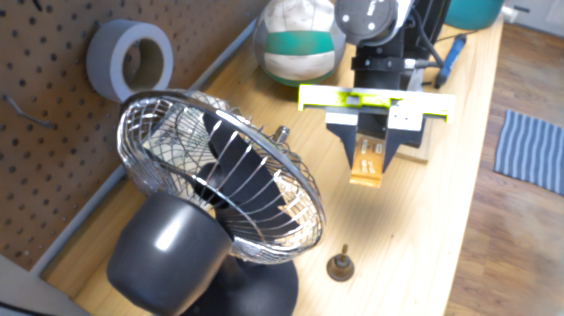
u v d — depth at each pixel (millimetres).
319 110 844
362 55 421
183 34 631
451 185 704
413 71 643
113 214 630
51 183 480
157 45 501
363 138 517
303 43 713
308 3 716
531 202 1638
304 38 710
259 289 569
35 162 446
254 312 553
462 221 656
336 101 449
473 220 1603
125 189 639
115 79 451
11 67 381
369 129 756
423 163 732
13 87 387
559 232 1534
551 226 1555
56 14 405
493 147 1847
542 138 1859
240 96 885
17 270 499
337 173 735
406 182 714
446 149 758
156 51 514
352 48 980
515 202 1644
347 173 734
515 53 2314
